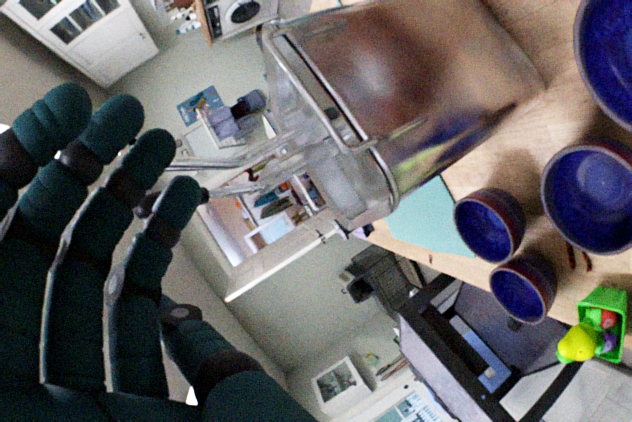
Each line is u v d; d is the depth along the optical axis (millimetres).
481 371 642
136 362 51
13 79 679
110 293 62
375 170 203
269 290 3362
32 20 612
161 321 72
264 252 3048
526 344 845
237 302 3247
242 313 3280
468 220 413
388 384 2520
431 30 176
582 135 200
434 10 182
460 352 698
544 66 196
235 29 2354
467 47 182
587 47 115
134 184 61
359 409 2380
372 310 3860
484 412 531
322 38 155
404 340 1007
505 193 327
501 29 200
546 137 247
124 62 1892
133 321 58
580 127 198
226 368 57
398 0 175
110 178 57
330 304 3643
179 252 2736
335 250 3577
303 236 2810
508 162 325
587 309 246
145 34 1745
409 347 998
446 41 178
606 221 191
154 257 69
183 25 2011
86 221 51
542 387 1165
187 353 63
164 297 90
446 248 619
